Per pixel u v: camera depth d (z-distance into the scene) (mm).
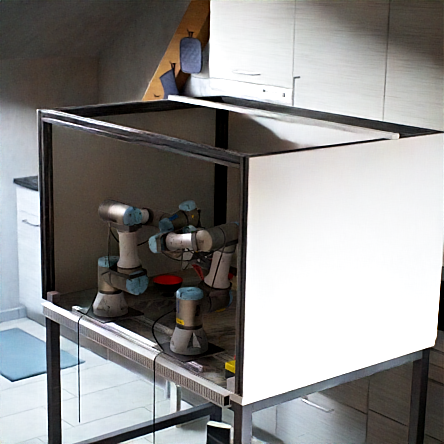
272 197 3165
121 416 5212
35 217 6264
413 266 3646
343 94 4511
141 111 4262
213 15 5117
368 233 3467
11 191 6410
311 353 3408
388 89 4310
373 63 4355
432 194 3634
